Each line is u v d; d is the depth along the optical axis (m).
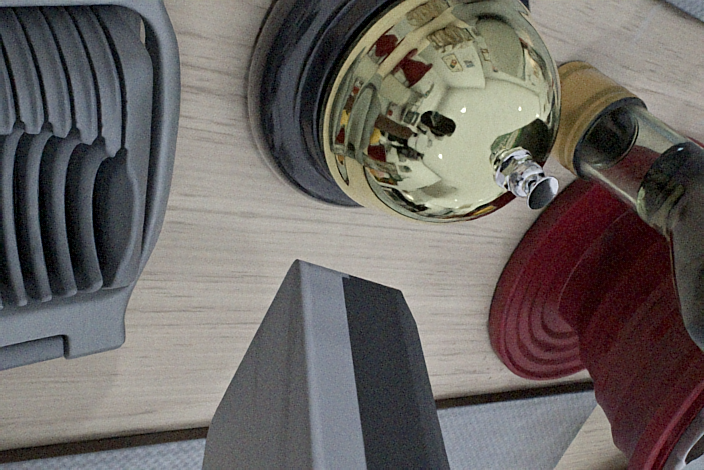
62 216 0.201
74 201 0.203
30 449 0.266
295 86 0.220
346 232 0.285
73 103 0.172
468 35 0.205
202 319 0.274
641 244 0.346
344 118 0.213
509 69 0.205
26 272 0.209
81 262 0.206
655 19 0.303
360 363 0.055
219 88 0.229
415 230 0.302
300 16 0.212
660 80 0.325
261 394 0.061
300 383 0.053
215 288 0.269
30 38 0.172
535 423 0.422
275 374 0.059
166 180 0.205
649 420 0.293
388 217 0.291
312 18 0.212
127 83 0.176
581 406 0.437
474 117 0.203
